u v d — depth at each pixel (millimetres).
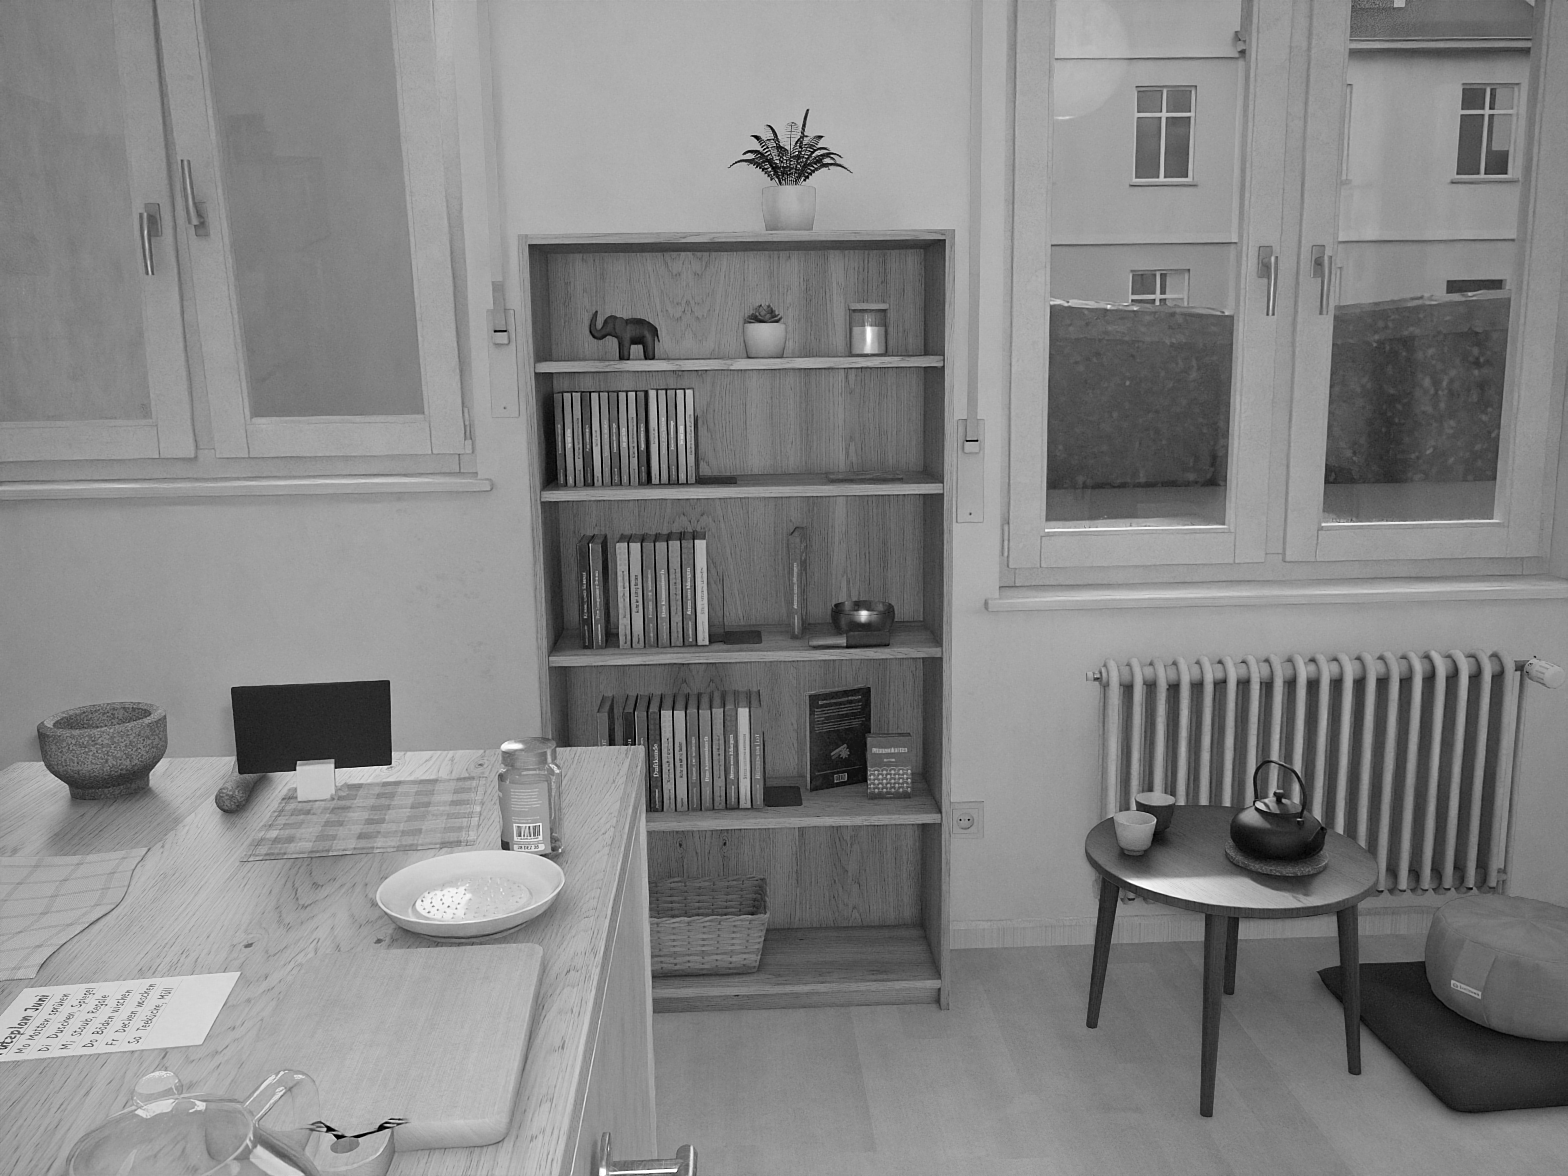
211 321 2803
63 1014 921
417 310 2822
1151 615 2921
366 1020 871
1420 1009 2600
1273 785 2873
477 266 2729
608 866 1170
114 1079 839
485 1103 773
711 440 2787
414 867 1111
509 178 2701
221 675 2856
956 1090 2452
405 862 1187
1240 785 2924
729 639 2708
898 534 2840
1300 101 2870
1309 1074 2487
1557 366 2996
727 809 2720
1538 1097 2347
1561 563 3035
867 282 2744
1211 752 2933
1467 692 2925
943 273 2505
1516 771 2929
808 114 2704
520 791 1165
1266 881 2370
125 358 5247
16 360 4440
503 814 1178
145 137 2762
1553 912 2613
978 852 3001
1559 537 3040
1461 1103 2335
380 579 2834
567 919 1063
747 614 2856
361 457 2917
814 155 2719
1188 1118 2353
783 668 2881
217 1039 886
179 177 2722
